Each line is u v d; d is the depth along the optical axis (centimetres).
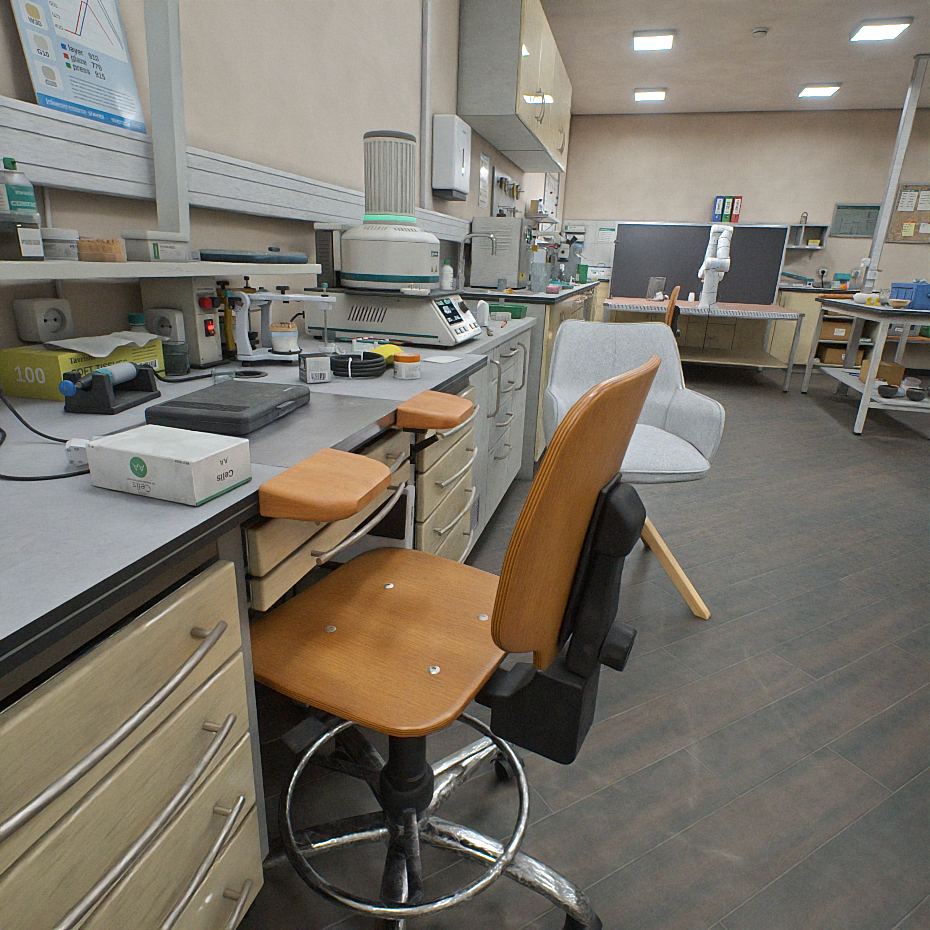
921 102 595.5
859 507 287.4
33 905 43.5
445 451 133.8
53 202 103.7
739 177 675.4
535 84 326.6
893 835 119.2
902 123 483.8
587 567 72.2
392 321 164.6
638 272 668.1
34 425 79.5
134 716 45.9
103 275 88.9
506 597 59.2
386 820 101.7
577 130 704.6
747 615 193.4
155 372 101.8
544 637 70.4
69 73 99.7
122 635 49.6
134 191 112.5
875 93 572.3
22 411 85.8
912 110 478.7
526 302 279.5
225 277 149.2
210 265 110.8
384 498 101.1
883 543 249.6
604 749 137.6
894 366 454.0
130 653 49.6
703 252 645.8
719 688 159.1
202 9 131.3
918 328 637.1
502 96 296.4
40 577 43.4
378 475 67.4
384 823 101.8
